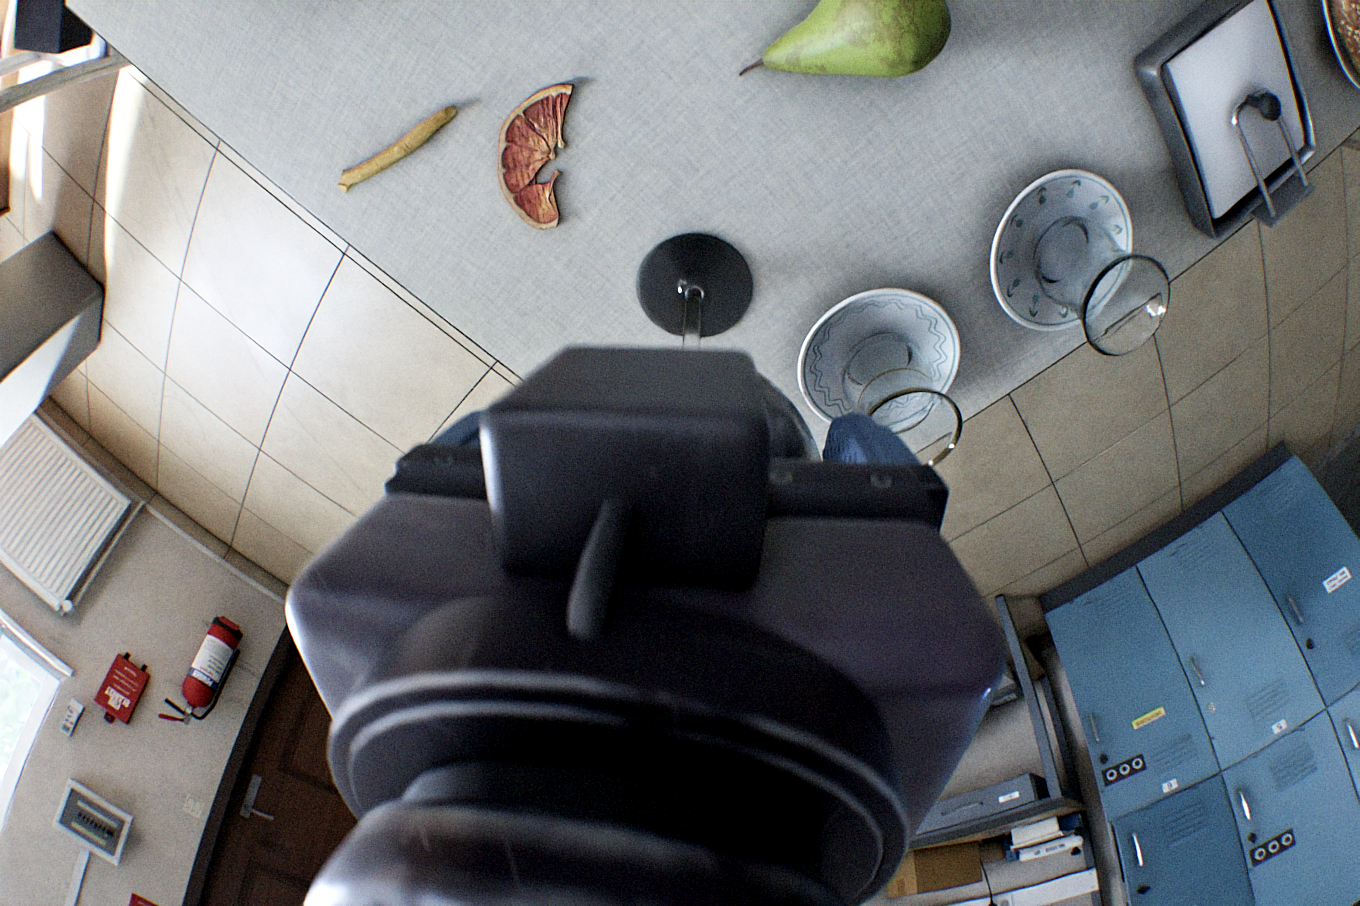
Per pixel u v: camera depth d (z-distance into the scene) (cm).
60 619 114.9
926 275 31.3
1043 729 139.1
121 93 70.9
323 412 138.8
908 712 5.2
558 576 6.2
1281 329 97.6
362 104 25.1
